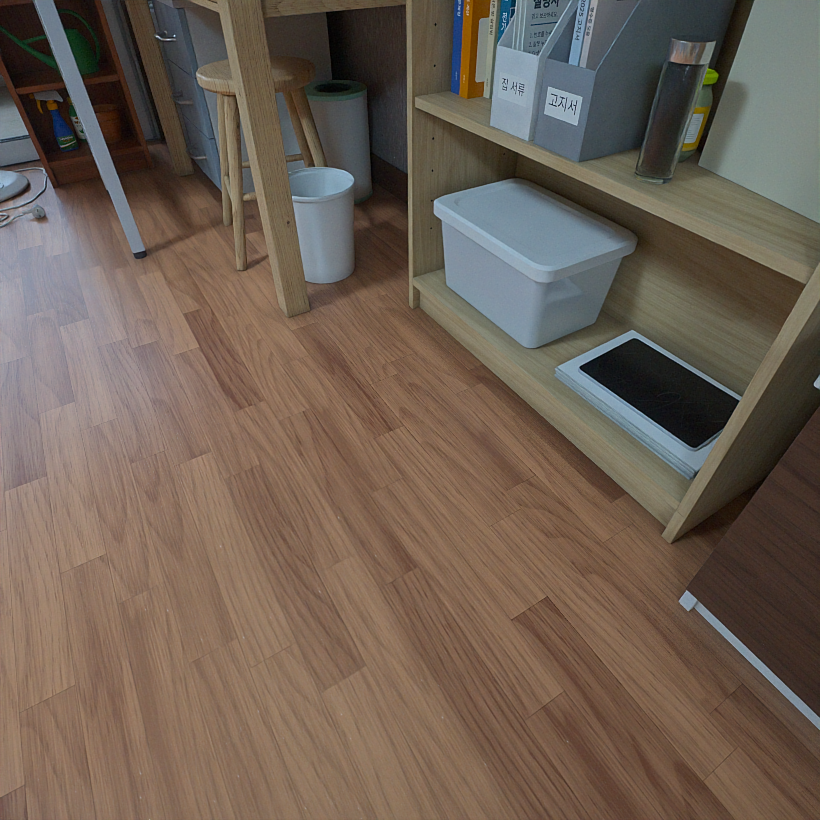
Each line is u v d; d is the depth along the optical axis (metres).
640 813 0.583
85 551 0.828
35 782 0.606
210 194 1.848
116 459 0.966
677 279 0.965
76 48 1.764
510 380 1.091
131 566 0.809
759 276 0.836
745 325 0.886
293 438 1.002
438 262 1.269
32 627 0.739
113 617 0.750
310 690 0.680
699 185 0.674
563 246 0.958
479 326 1.111
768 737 0.636
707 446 0.832
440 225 1.206
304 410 1.057
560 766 0.617
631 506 0.885
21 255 1.538
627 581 0.787
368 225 1.659
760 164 0.641
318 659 0.708
